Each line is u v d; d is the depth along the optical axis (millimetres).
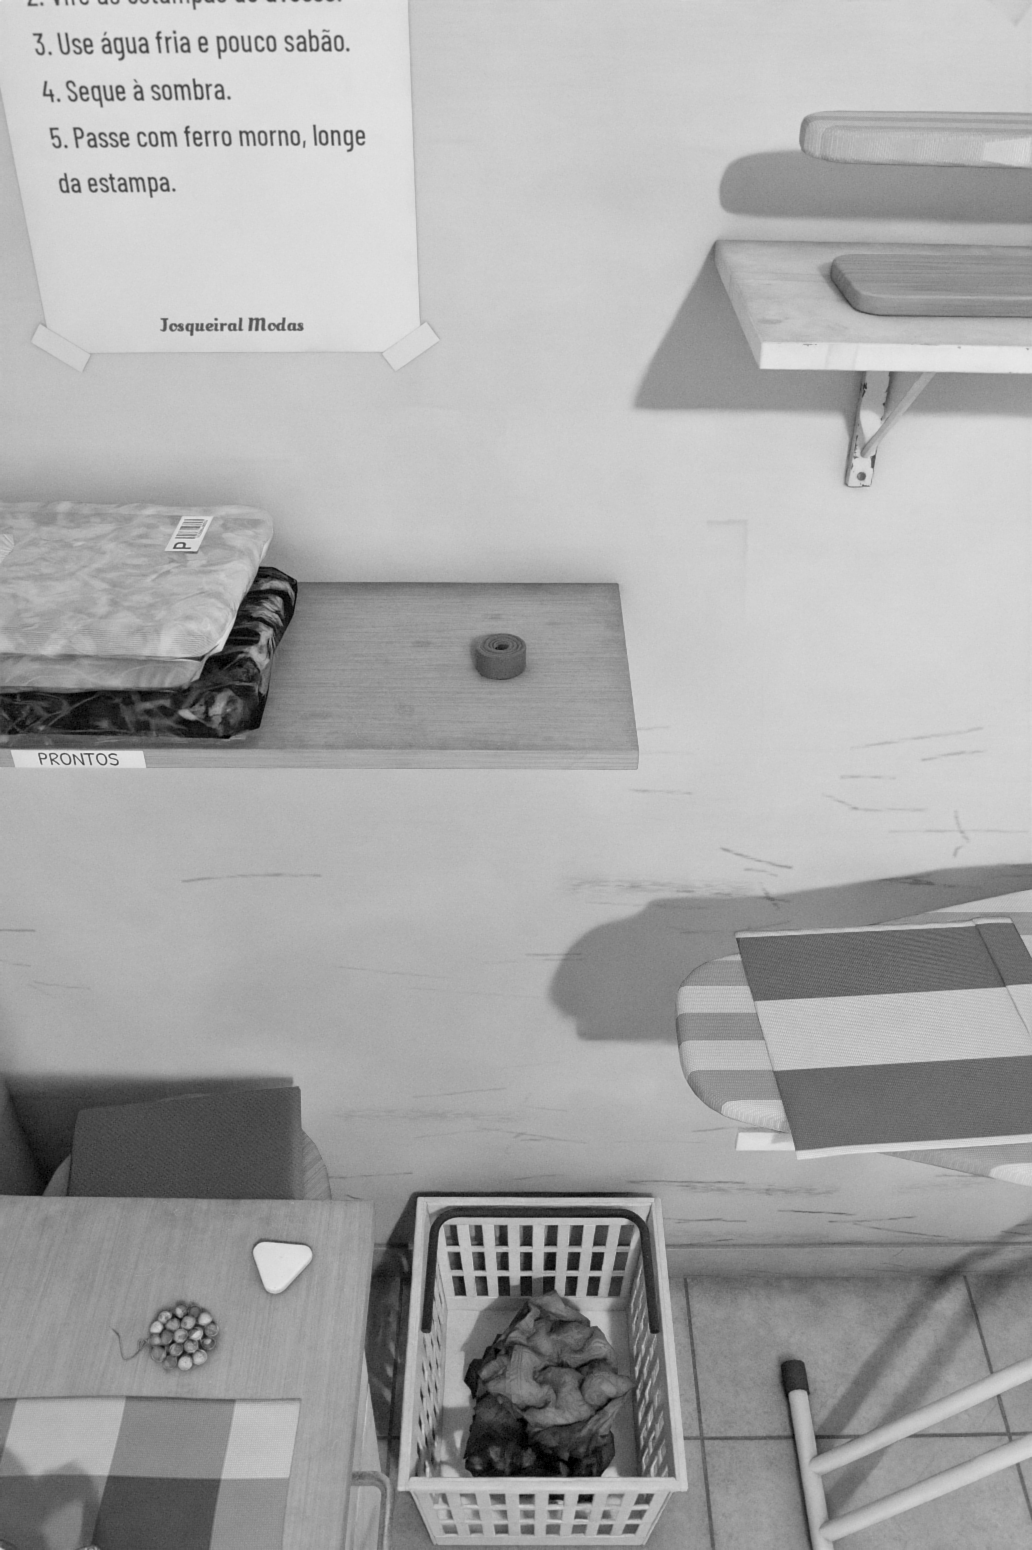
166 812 1346
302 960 1475
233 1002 1517
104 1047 1565
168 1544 809
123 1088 1610
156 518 1081
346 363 1063
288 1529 819
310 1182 1436
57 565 1019
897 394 1078
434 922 1439
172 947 1463
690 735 1288
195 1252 978
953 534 1156
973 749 1298
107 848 1375
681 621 1210
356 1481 918
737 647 1227
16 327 1043
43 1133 1665
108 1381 896
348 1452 859
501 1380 1611
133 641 945
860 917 1436
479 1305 1797
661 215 993
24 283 1022
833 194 983
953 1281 1842
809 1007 1074
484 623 1126
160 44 918
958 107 945
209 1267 968
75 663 959
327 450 1109
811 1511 1566
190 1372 902
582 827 1358
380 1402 1699
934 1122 980
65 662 960
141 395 1078
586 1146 1678
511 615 1137
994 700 1263
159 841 1370
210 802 1338
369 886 1407
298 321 1040
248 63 926
